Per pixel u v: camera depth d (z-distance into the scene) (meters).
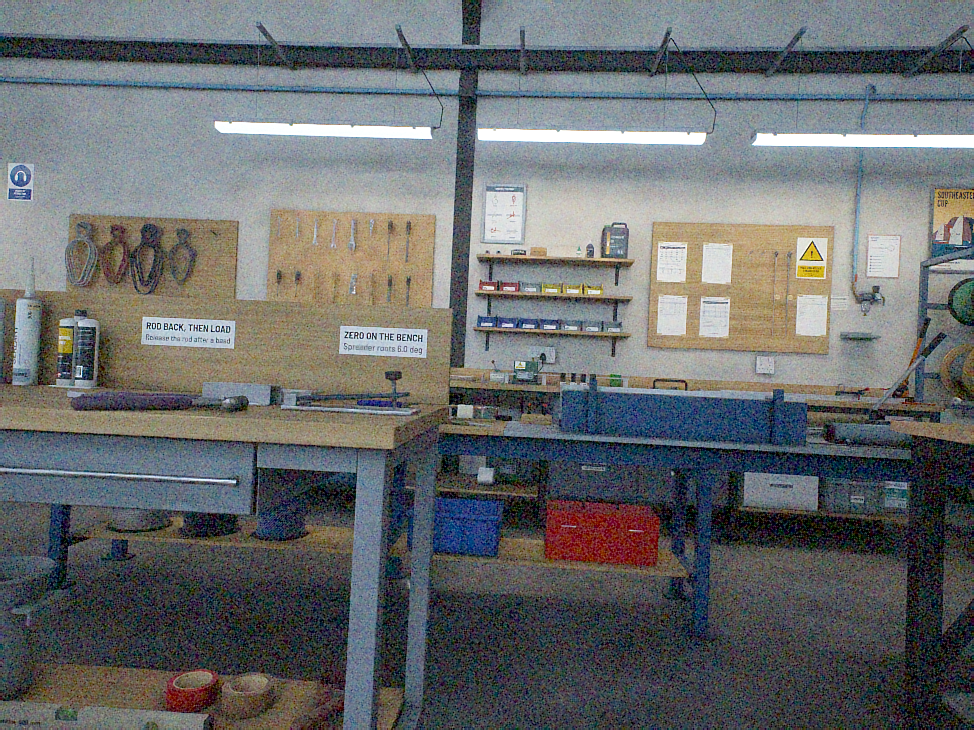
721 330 4.762
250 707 1.427
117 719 1.335
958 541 4.310
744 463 2.570
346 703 1.011
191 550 3.264
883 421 2.801
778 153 4.771
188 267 5.018
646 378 4.715
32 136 5.178
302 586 2.814
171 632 2.304
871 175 4.723
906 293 4.693
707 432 2.575
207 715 1.340
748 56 4.718
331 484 4.970
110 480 1.043
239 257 5.047
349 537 2.831
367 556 1.012
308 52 4.949
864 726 1.909
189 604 2.564
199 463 1.033
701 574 2.497
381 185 4.977
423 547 1.539
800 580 3.260
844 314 4.721
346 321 1.598
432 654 2.214
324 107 5.017
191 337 1.624
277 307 1.611
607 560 2.636
